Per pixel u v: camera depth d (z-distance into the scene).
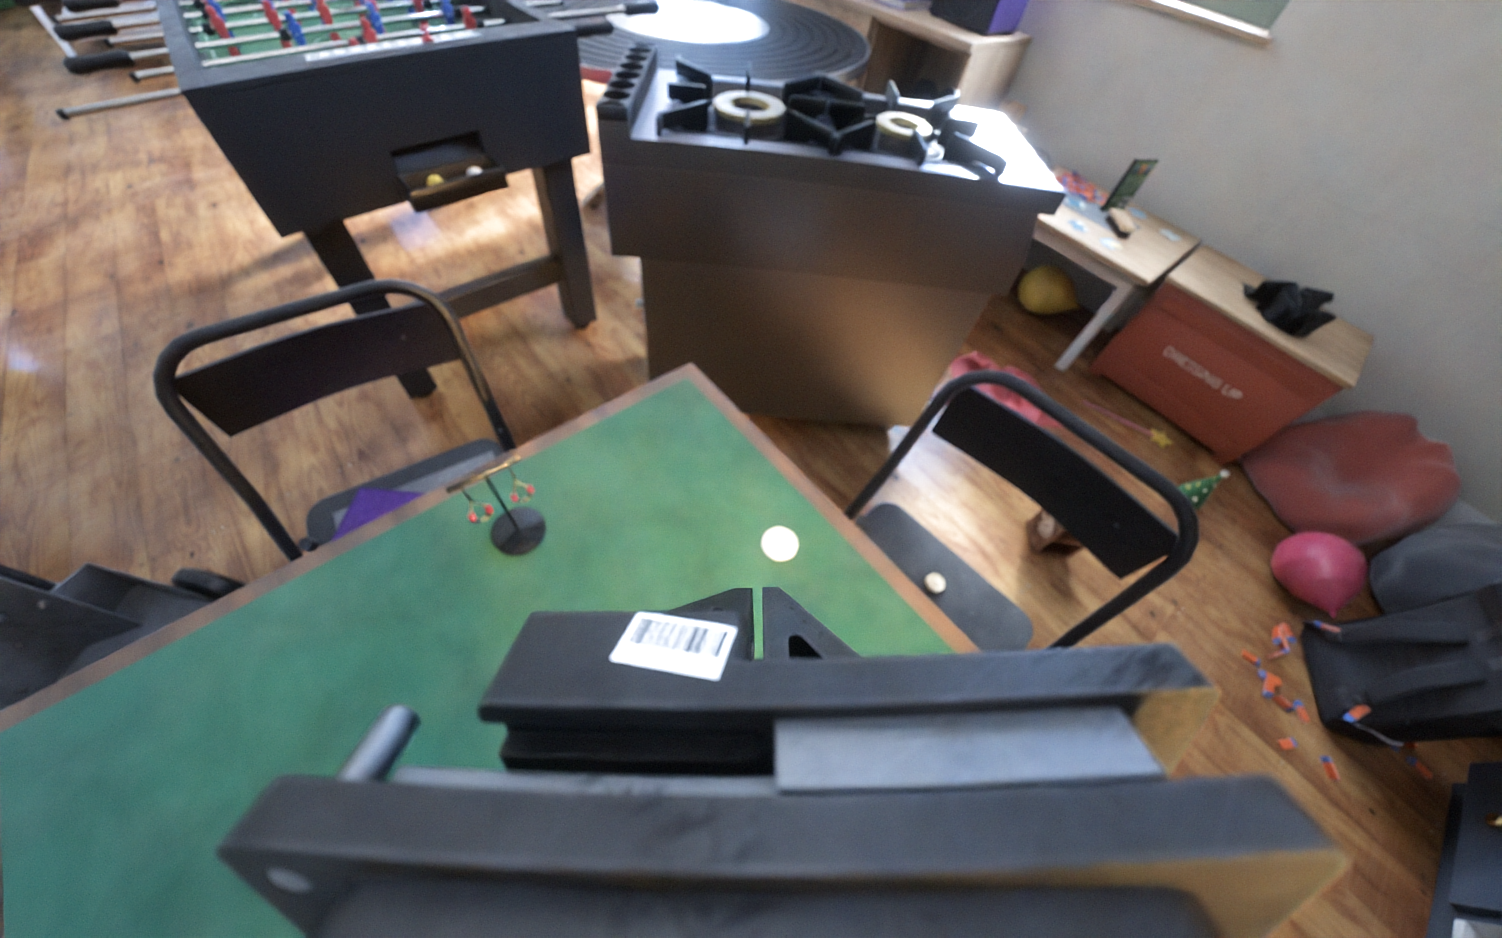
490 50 0.982
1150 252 1.608
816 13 1.927
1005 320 2.051
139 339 1.582
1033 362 1.911
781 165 0.882
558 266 1.536
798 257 1.041
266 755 0.384
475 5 1.305
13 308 1.617
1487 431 1.389
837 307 1.148
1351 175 1.376
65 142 2.322
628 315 1.845
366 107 0.919
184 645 0.424
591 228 2.164
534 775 0.056
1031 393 0.654
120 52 0.912
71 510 1.215
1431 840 1.043
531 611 0.477
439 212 2.155
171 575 1.149
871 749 0.051
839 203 0.939
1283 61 1.371
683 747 0.061
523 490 0.553
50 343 1.538
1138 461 0.597
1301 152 1.436
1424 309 1.384
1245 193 1.588
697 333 1.225
